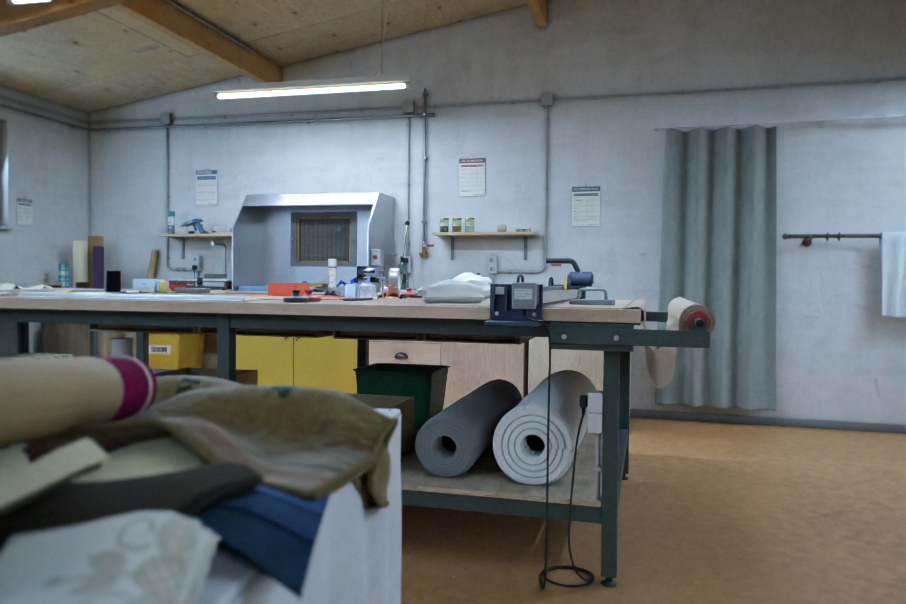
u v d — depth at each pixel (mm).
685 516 3121
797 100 5122
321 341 5406
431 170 5807
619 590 2359
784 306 5169
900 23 4955
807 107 5107
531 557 2628
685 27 5299
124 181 6532
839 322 5083
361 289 3284
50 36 5009
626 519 3068
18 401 757
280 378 5498
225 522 654
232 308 2615
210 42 5136
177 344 5847
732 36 5220
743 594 2348
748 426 5145
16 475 625
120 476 811
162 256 6451
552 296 2667
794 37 5119
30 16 3905
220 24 5170
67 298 2812
